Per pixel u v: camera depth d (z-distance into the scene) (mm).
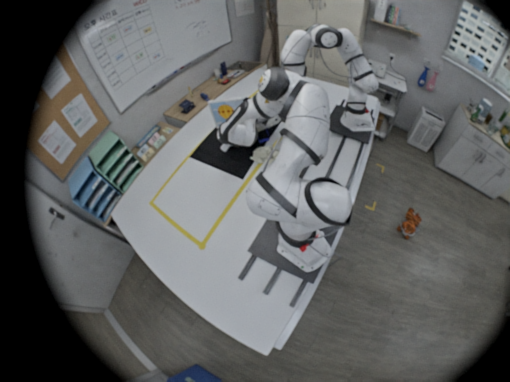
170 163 993
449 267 1238
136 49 834
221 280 646
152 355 796
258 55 2276
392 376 729
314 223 414
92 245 863
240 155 1004
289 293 623
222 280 646
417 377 653
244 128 798
